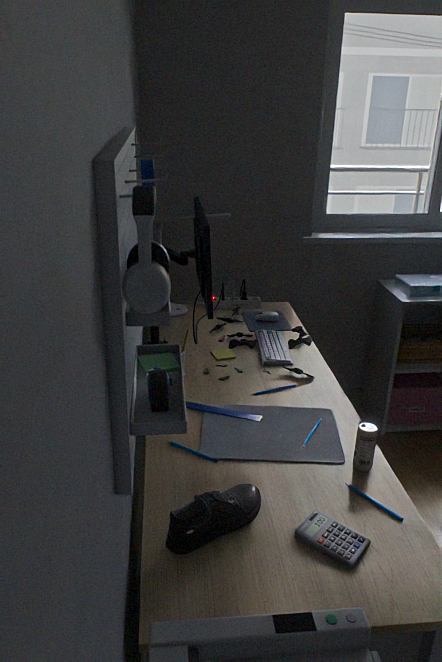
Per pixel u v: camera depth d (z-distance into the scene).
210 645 0.850
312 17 2.478
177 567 1.196
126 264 0.989
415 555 1.239
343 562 1.206
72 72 0.584
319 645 0.874
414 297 2.738
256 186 2.748
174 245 2.824
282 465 1.531
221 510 1.262
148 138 2.611
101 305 0.809
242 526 1.307
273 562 1.213
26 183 0.372
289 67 2.550
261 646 0.862
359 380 3.248
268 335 2.294
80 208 0.619
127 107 1.612
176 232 2.799
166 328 2.401
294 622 0.880
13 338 0.331
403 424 3.013
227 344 2.260
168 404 1.037
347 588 1.153
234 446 1.601
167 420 1.015
